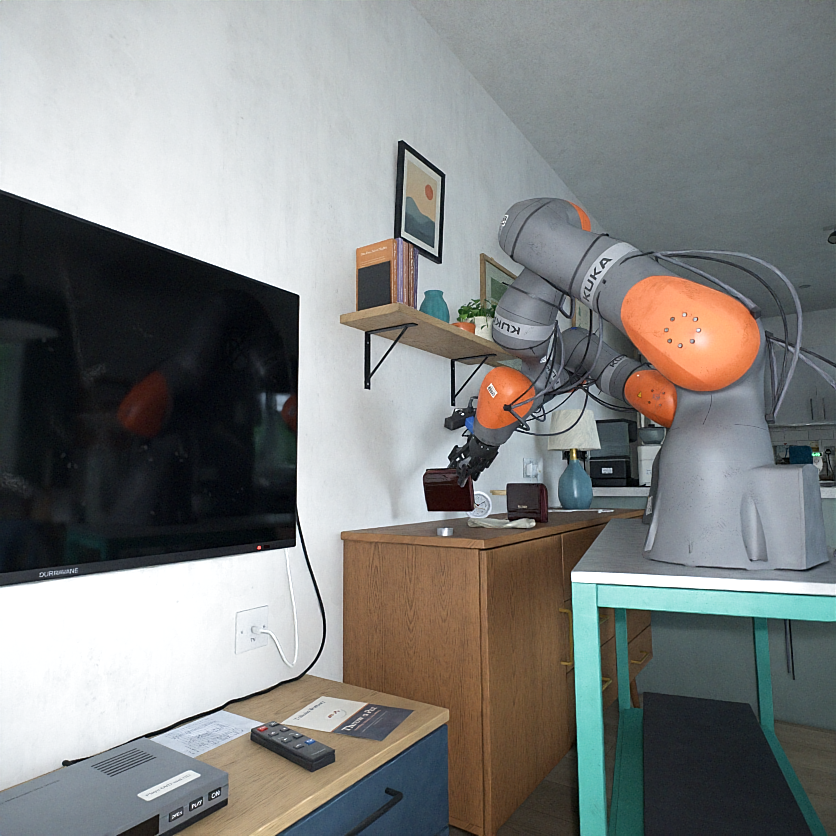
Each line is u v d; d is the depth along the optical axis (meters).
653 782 1.212
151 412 1.002
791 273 4.695
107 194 1.072
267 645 1.309
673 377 0.959
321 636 1.451
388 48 1.871
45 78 0.995
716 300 0.904
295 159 1.486
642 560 0.946
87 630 0.993
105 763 0.840
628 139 2.823
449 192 2.142
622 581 0.818
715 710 1.585
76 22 1.045
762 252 4.253
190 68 1.240
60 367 0.885
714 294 0.918
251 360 1.191
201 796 0.774
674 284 0.948
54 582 0.955
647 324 0.950
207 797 0.782
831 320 5.674
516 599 1.392
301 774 0.899
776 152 2.946
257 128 1.386
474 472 1.603
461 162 2.236
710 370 0.899
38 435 0.853
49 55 1.003
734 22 2.103
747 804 1.128
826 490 2.243
